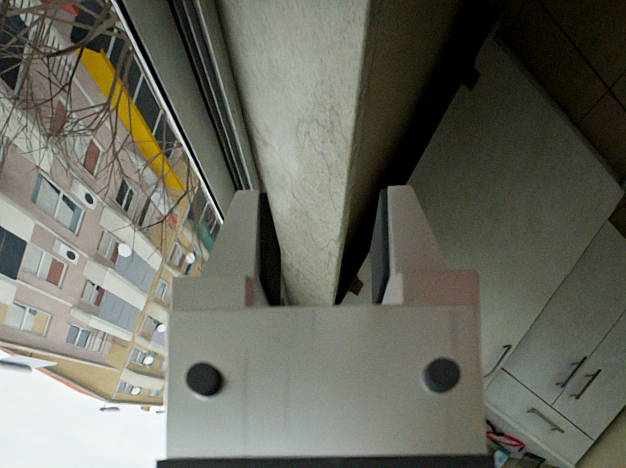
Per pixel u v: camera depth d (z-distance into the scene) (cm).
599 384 90.0
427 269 5.2
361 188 62.3
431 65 61.4
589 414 92.8
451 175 64.1
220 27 22.2
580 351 86.2
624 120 62.5
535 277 72.1
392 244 5.4
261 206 5.8
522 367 86.1
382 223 5.7
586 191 67.4
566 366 87.3
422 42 49.1
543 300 73.9
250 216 5.6
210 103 27.8
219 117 29.5
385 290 6.1
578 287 80.6
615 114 62.4
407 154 88.9
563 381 88.6
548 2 54.3
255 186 36.8
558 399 90.3
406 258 5.3
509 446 114.4
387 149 64.8
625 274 80.7
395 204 5.6
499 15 58.1
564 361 86.7
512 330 75.5
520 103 61.3
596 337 85.4
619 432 93.1
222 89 25.5
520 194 66.4
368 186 66.7
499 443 118.6
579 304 82.1
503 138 62.9
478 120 61.6
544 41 58.7
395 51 41.1
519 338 76.3
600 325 84.4
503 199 66.4
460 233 67.7
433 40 53.9
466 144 62.6
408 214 5.5
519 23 58.4
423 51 52.0
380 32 34.4
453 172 63.9
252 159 33.5
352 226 73.1
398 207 5.6
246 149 31.8
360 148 48.9
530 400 89.5
